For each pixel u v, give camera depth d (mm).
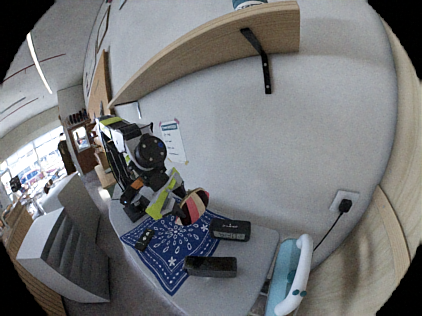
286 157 322
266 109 301
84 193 1356
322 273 286
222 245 363
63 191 840
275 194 389
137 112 681
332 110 199
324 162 258
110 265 847
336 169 240
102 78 788
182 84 413
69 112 2638
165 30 328
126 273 810
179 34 314
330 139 228
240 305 179
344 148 209
